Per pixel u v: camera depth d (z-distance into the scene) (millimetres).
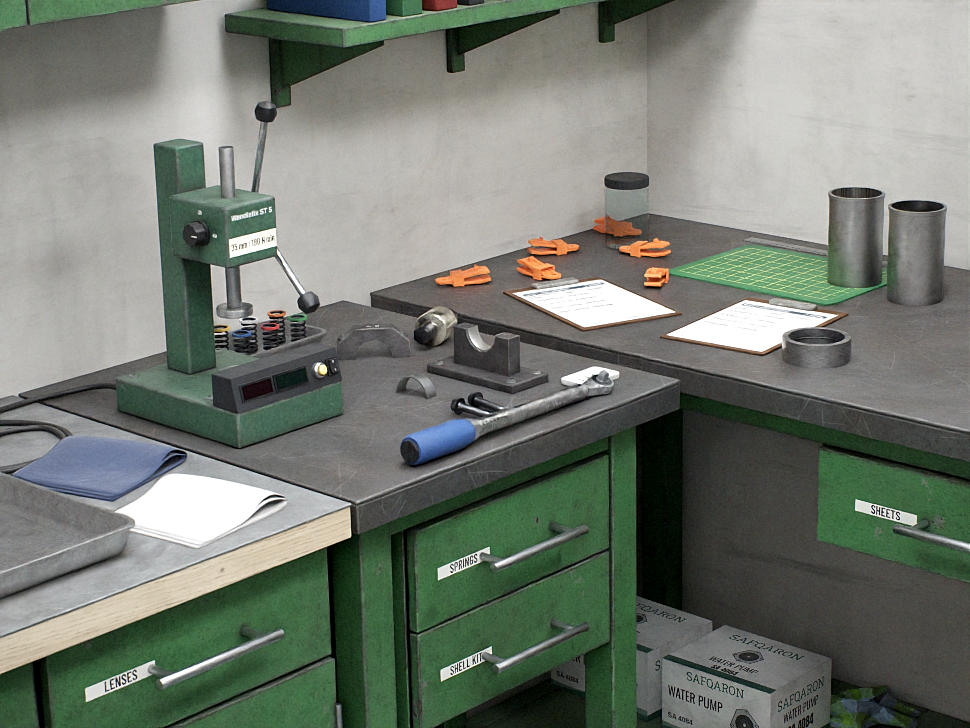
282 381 2675
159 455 2569
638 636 3575
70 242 2890
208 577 2324
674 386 2863
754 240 3559
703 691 3454
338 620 2598
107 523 2352
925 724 3524
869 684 3672
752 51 3543
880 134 3416
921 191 3390
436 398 2814
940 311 3147
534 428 2693
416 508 2542
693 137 3662
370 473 2552
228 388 2627
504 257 3492
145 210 2972
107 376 2933
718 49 3588
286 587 2464
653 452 3790
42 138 2828
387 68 3254
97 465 2573
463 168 3412
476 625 2719
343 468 2571
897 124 3392
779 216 3581
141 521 2409
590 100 3604
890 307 3172
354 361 2975
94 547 2288
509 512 2727
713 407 2971
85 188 2892
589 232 3638
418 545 2615
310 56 3042
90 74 2865
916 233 3147
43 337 2886
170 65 2958
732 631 3586
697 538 3854
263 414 2657
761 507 3742
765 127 3560
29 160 2820
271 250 2694
